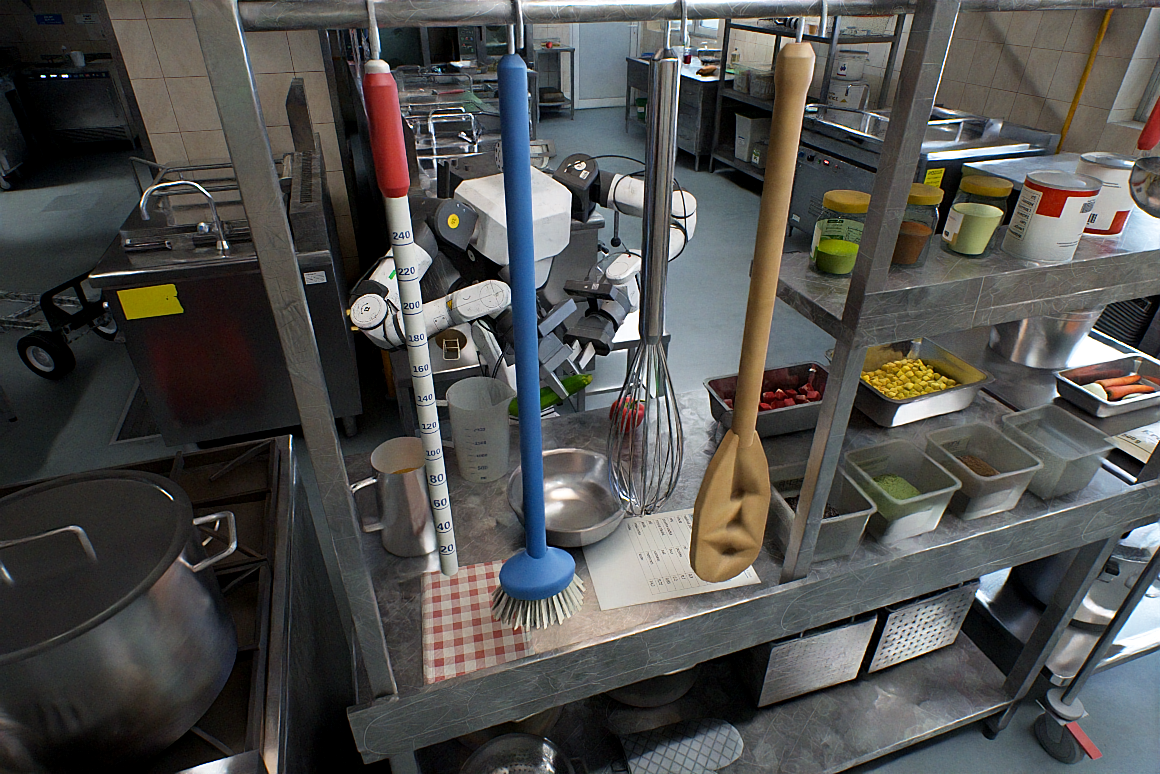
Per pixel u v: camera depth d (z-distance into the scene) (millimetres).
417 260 1466
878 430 1605
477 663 1059
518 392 820
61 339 3382
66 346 3390
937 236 1147
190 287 2458
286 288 607
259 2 541
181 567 851
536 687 1009
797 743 1646
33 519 890
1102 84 3890
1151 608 1938
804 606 1129
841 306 916
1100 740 1856
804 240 5159
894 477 1374
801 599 1115
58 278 4554
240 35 503
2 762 793
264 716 991
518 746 1544
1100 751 1830
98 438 3030
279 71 3653
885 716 1704
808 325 3961
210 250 2521
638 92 9785
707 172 6809
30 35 7375
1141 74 3805
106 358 3639
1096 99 3934
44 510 905
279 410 2817
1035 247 1041
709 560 1078
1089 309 1782
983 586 2007
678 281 4504
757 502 1046
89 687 773
